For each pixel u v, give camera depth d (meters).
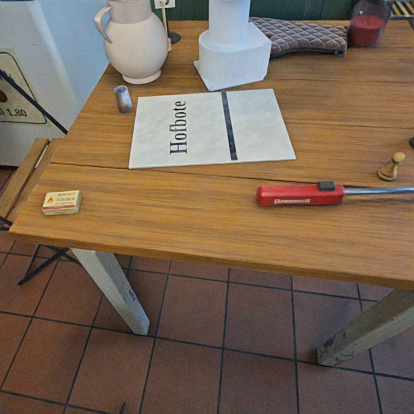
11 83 0.917
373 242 0.410
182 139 0.559
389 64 0.673
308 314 1.074
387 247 0.405
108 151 0.559
